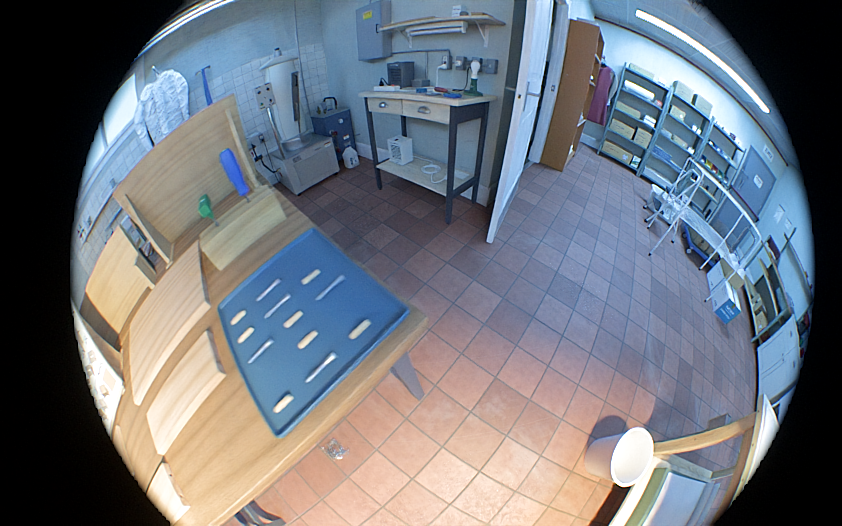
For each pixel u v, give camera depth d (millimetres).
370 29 1082
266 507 435
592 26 963
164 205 277
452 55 1092
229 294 274
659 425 709
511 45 866
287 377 219
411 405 918
